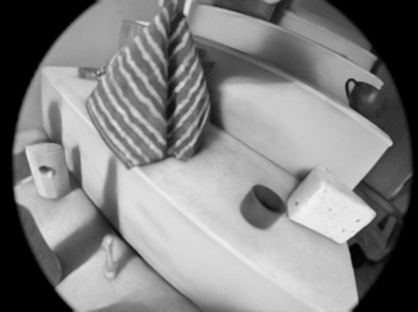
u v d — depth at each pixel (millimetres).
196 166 212
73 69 336
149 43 135
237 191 204
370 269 1473
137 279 217
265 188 186
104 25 357
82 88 264
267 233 164
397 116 475
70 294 157
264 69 309
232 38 541
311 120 298
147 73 145
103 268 207
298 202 195
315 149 310
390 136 511
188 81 186
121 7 357
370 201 590
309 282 129
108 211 266
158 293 213
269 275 134
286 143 336
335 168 301
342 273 152
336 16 961
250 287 152
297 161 336
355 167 280
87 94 252
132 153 163
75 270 184
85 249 214
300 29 608
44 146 203
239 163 272
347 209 172
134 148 166
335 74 429
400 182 528
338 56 405
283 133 333
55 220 221
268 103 328
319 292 124
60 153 217
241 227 157
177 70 176
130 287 204
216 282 177
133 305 186
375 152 253
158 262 232
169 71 176
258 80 322
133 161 156
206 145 275
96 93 155
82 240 222
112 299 180
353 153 275
